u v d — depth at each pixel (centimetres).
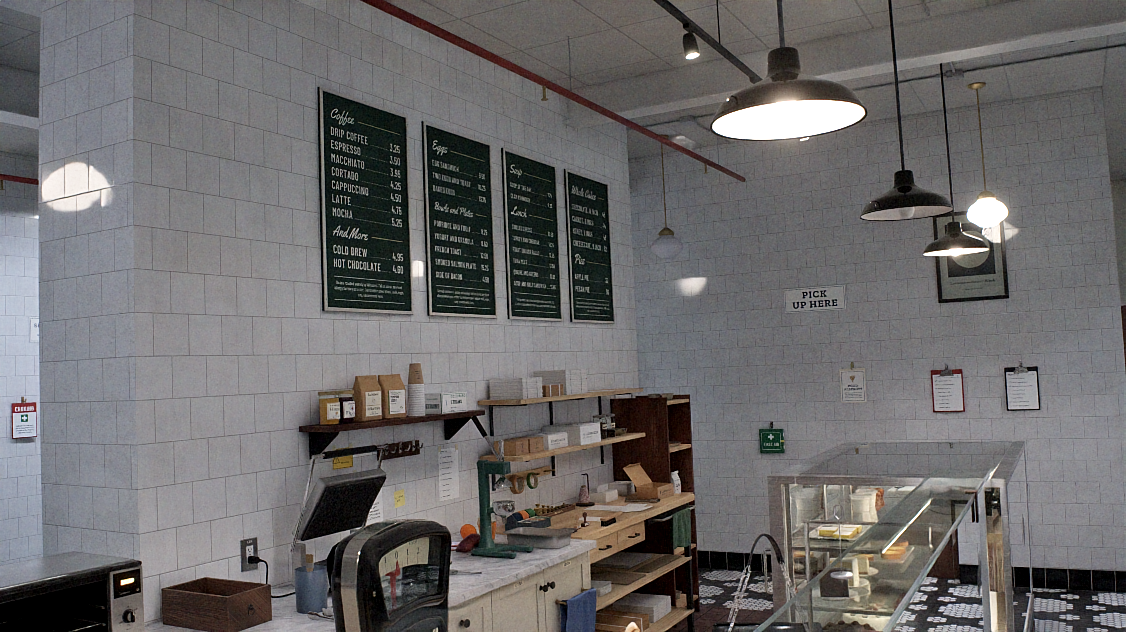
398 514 437.7
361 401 403.5
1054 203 659.3
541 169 576.4
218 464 348.5
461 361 490.9
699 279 794.5
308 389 392.5
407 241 456.0
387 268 441.3
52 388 344.8
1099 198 644.7
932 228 701.3
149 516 320.5
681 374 799.9
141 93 329.1
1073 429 648.4
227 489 351.3
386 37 453.8
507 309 533.3
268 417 371.9
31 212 715.4
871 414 719.5
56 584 250.5
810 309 745.8
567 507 551.1
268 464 370.1
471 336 500.5
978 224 629.3
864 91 643.9
